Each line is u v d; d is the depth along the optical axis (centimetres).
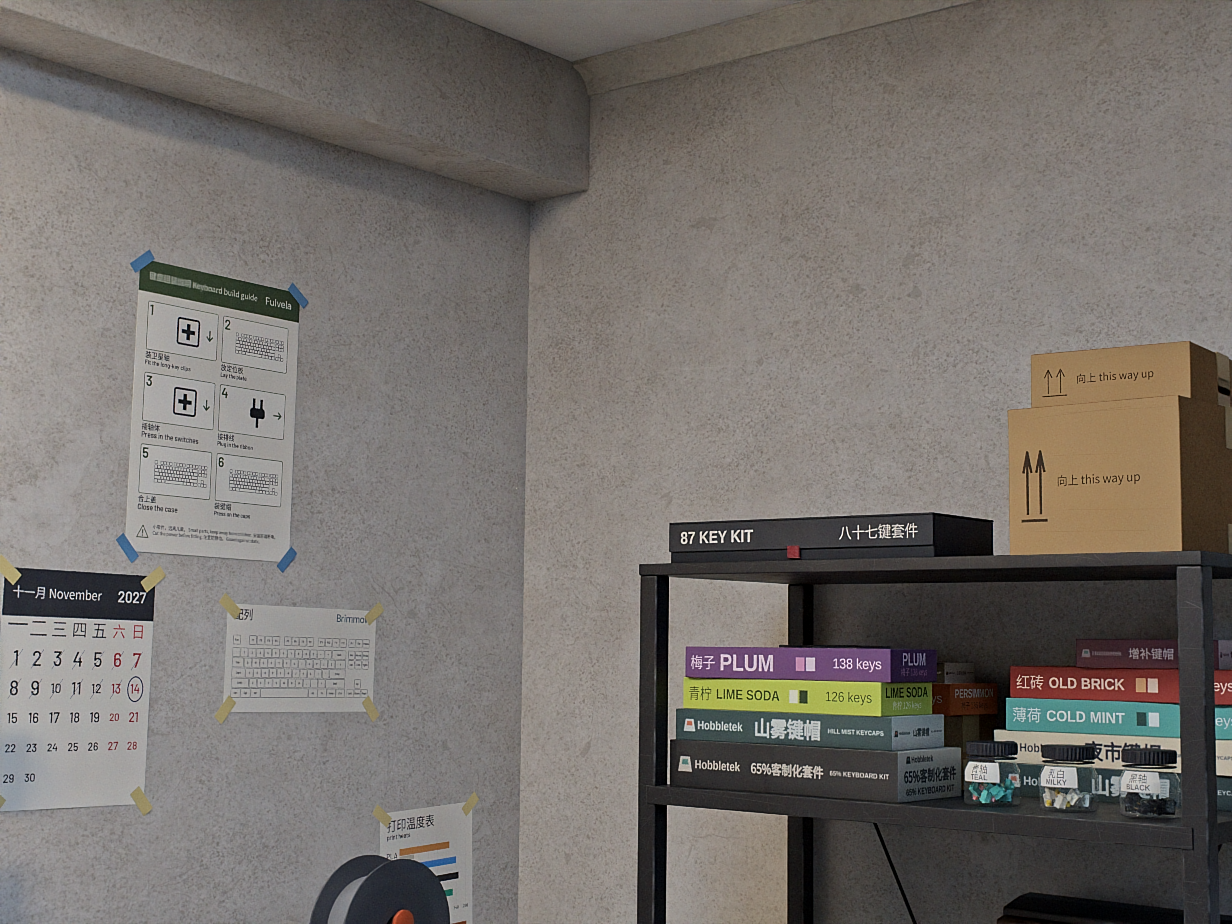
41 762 238.0
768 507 281.4
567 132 308.0
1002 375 257.2
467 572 302.7
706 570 237.1
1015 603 252.8
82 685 243.5
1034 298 255.1
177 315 259.2
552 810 304.5
